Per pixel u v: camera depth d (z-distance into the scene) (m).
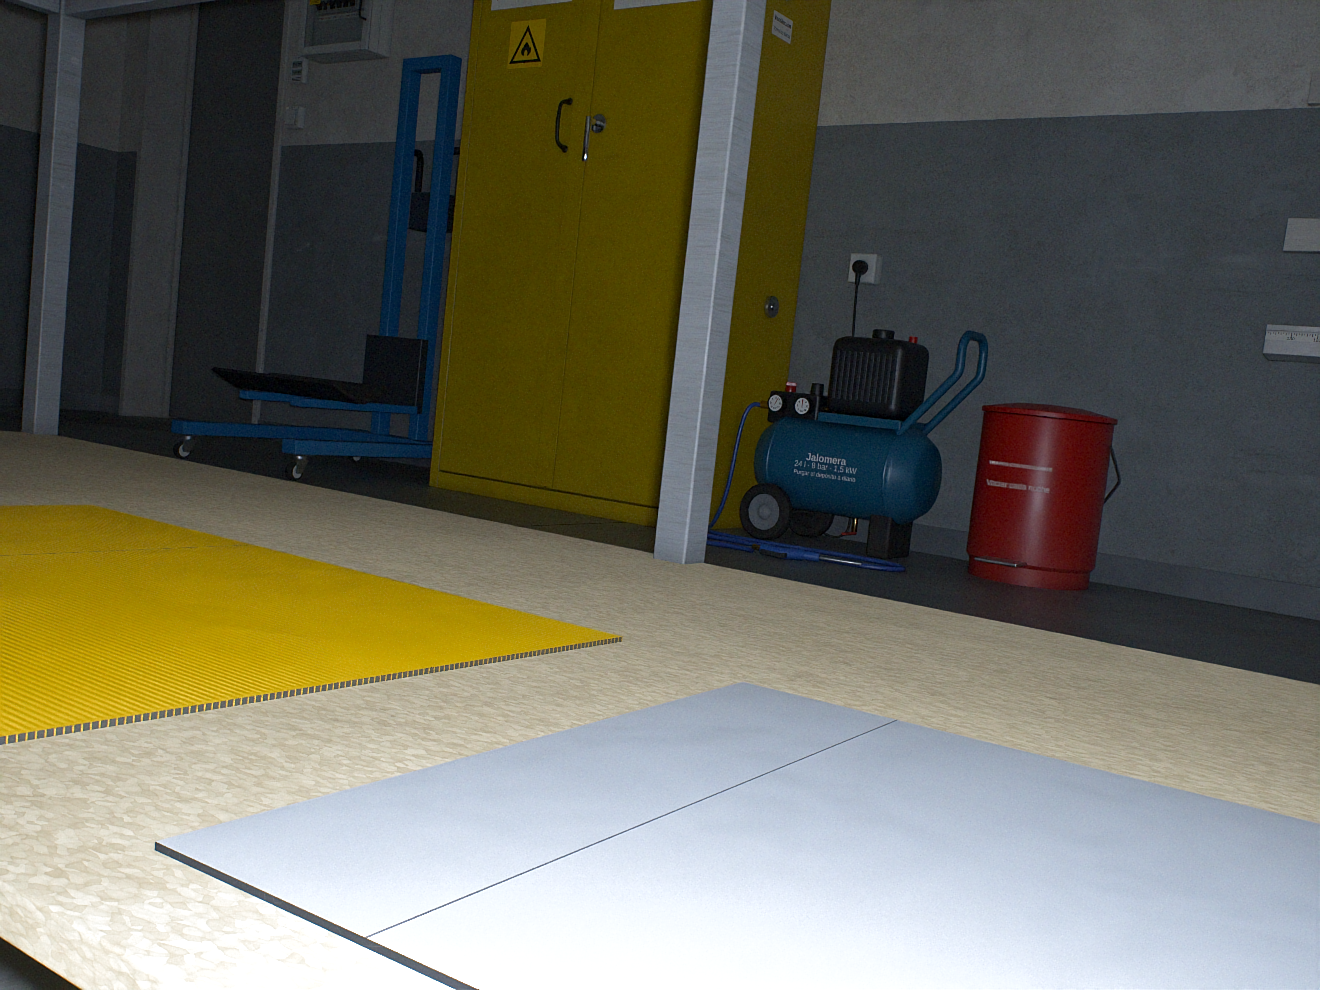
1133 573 3.070
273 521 1.266
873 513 3.130
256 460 4.002
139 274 5.494
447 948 0.366
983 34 3.285
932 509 3.375
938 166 3.359
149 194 5.482
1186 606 2.839
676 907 0.413
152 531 1.092
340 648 0.728
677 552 1.281
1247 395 2.927
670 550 1.286
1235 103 2.938
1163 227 3.032
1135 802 0.591
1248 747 0.741
